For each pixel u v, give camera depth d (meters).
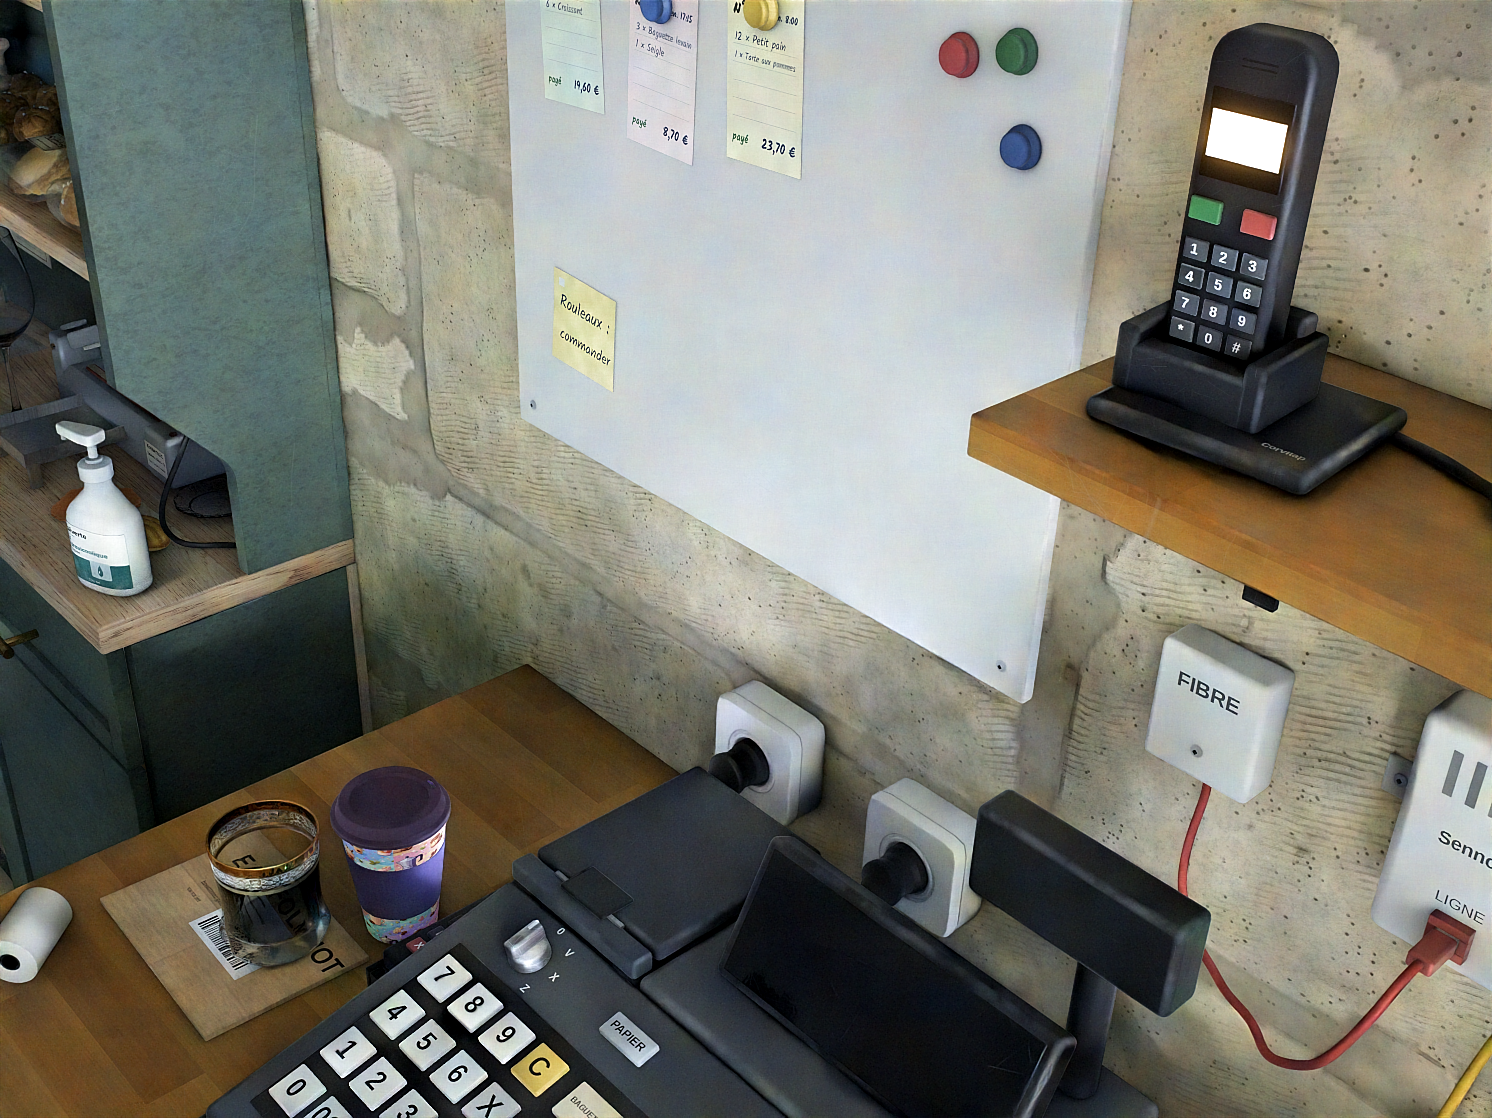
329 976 1.215
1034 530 1.030
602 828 1.082
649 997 0.976
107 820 1.844
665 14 1.115
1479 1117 0.954
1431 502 0.716
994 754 1.148
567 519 1.451
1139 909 0.824
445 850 1.343
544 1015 0.973
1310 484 0.706
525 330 1.373
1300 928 0.999
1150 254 0.921
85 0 1.360
